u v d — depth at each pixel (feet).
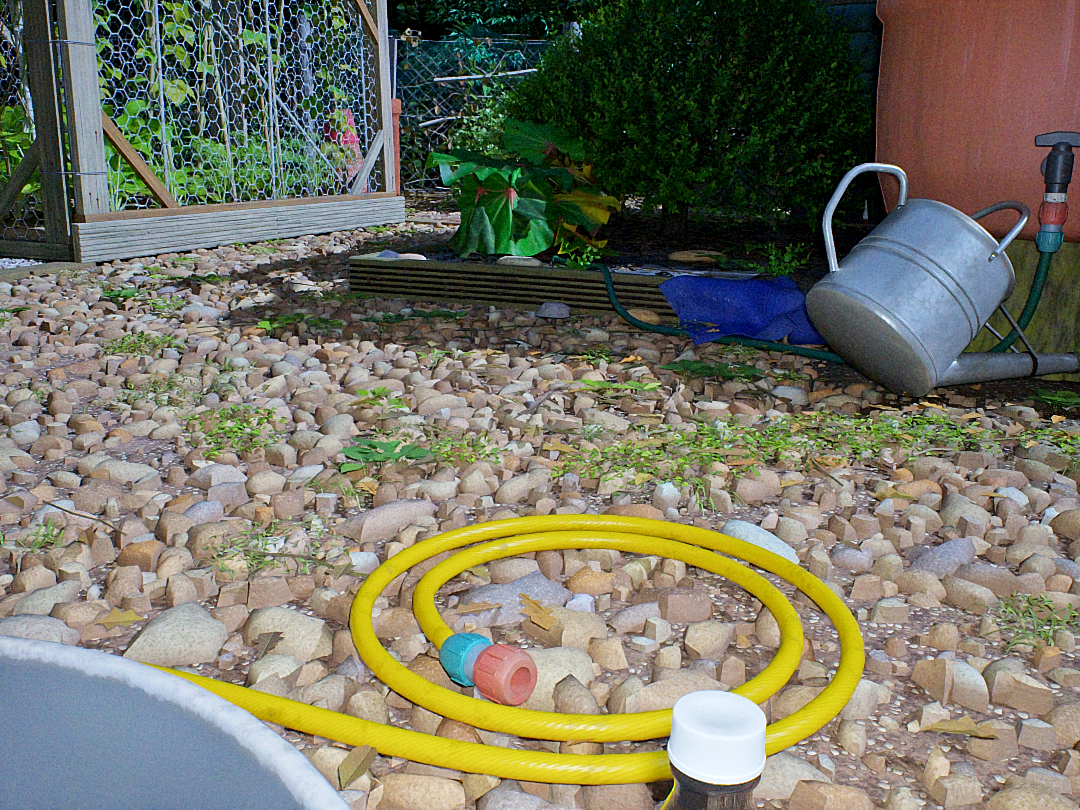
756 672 2.421
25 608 2.612
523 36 22.730
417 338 5.872
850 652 2.277
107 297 7.124
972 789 1.957
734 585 2.902
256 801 0.633
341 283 8.367
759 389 5.096
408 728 2.170
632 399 4.773
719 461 3.752
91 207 9.197
